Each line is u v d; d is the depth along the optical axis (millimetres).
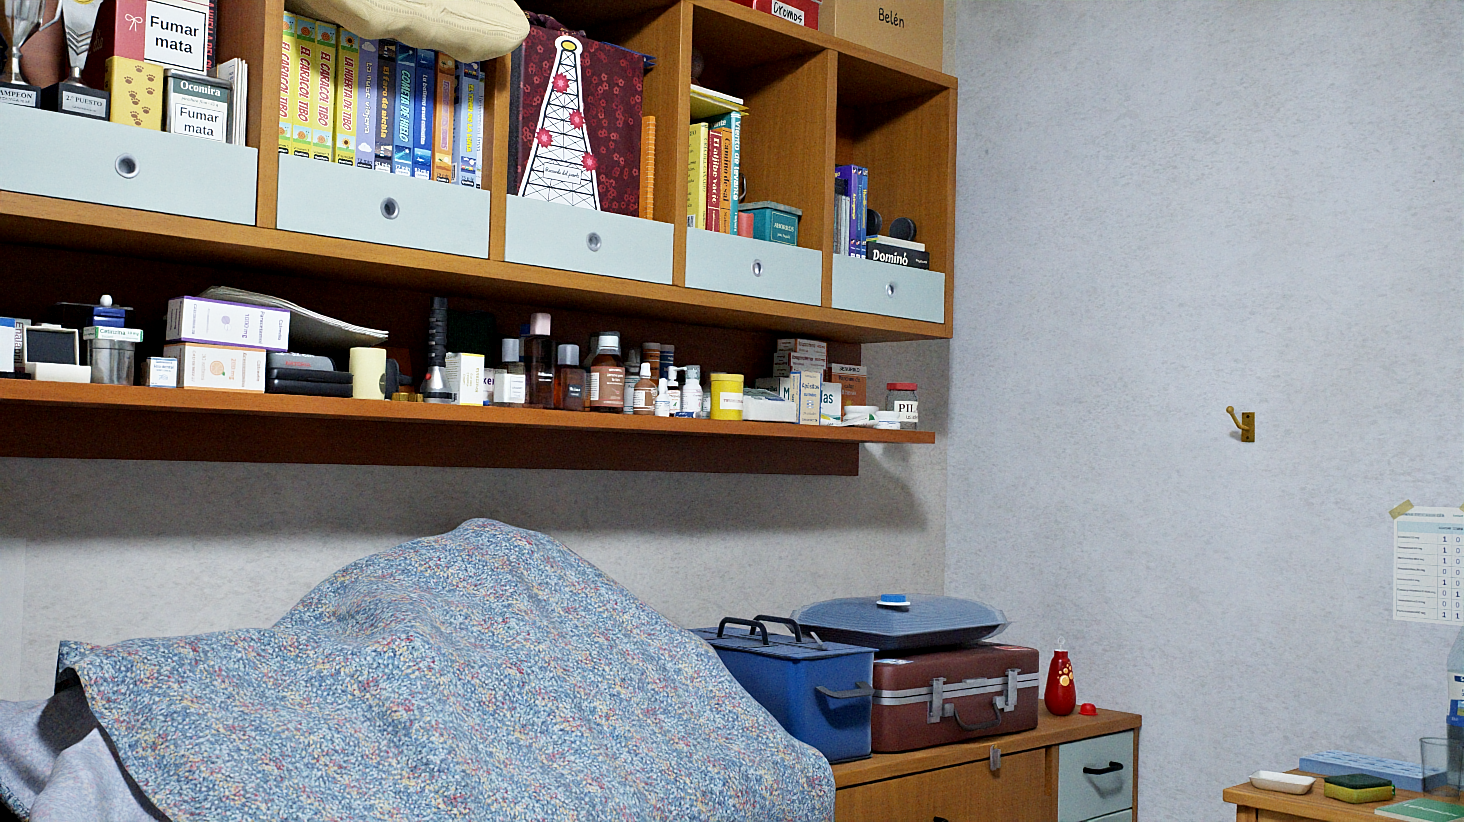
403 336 2372
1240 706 2858
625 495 2724
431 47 2048
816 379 2815
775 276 2627
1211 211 2950
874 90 3025
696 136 2575
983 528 3324
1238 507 2879
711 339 2854
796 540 3048
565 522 2625
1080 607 3130
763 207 2668
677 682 2263
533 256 2252
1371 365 2703
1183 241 2993
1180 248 2997
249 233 1926
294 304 2062
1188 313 2977
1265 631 2828
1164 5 3049
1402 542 2646
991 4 3375
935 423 3379
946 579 3394
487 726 1995
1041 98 3263
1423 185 2649
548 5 2519
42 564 1996
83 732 1824
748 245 2580
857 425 2858
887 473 3256
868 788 2403
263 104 1942
